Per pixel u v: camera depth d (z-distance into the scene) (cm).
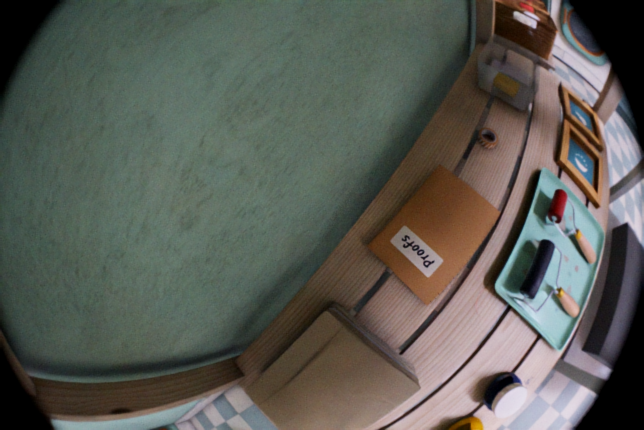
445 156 33.1
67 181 6.7
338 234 45.9
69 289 8.8
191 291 22.5
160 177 13.0
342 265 36.2
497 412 11.2
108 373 15.2
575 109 15.5
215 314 29.5
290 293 47.2
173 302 21.0
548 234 19.7
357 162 33.1
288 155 21.7
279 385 26.6
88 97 5.5
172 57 8.3
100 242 10.8
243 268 27.9
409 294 29.8
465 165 30.9
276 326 37.9
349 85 21.0
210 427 64.5
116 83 6.6
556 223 17.7
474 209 27.5
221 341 37.0
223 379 32.2
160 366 25.5
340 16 13.6
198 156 14.5
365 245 35.5
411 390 18.9
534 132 24.0
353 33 16.0
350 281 34.7
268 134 18.2
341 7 12.8
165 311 20.6
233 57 11.3
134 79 7.4
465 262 26.2
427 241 29.9
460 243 27.4
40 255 5.6
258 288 34.5
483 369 19.5
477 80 32.7
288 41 13.0
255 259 28.8
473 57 34.2
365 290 33.1
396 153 43.1
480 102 31.6
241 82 13.1
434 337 25.7
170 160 12.9
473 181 29.6
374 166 38.7
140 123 9.6
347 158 30.2
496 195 27.0
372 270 33.7
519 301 20.1
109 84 6.3
